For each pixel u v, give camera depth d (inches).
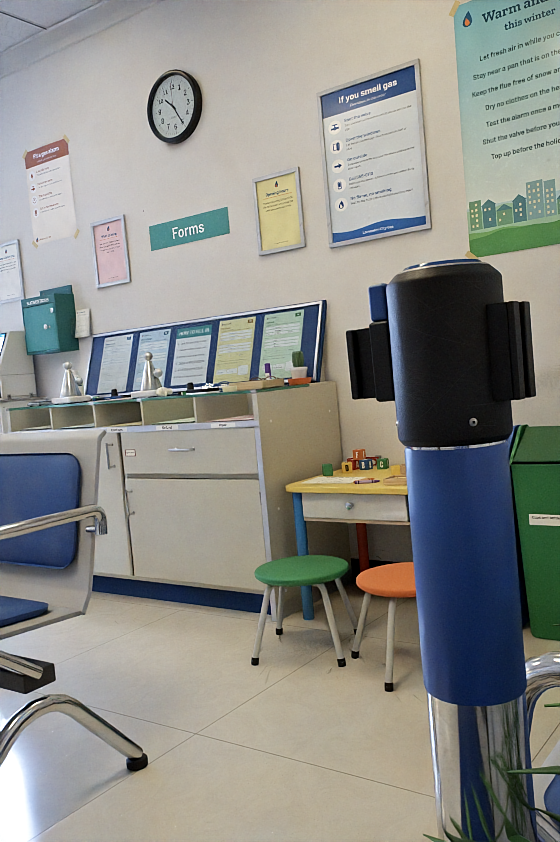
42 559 76.12
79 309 165.68
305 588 113.77
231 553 118.50
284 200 132.87
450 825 19.77
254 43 133.59
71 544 74.18
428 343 18.55
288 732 79.34
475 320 18.39
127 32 150.06
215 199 141.73
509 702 19.17
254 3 132.81
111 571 134.64
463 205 115.15
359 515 107.42
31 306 167.03
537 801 33.63
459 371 18.40
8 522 79.51
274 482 115.28
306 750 75.29
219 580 120.44
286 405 118.49
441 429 18.60
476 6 111.29
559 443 97.23
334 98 125.49
